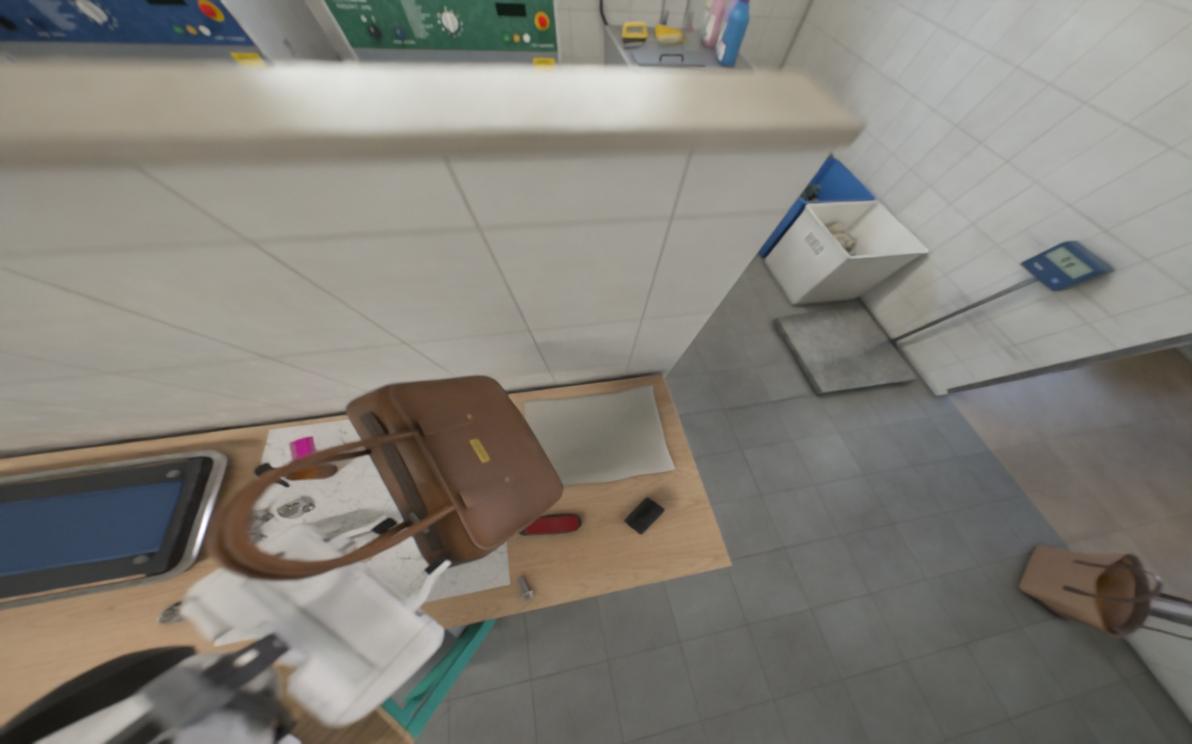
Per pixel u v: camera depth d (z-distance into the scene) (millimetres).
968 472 1719
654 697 1208
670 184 299
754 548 1474
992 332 1616
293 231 283
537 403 852
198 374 506
